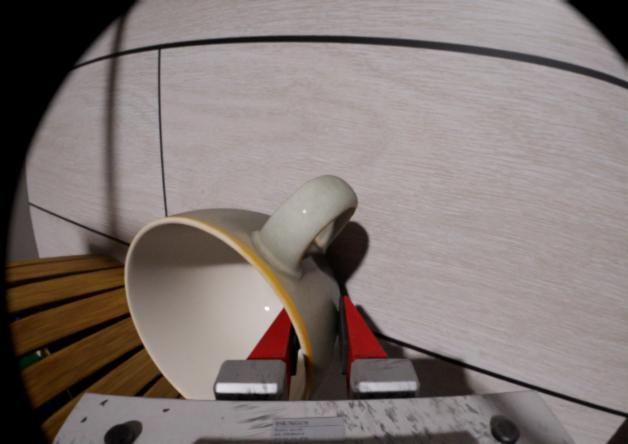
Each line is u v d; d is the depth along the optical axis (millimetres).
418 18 117
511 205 132
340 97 142
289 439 59
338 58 135
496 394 73
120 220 240
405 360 87
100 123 211
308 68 142
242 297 192
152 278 146
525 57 109
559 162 118
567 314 138
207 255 169
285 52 143
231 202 189
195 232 144
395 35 123
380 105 137
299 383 149
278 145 163
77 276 211
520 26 105
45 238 318
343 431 62
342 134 148
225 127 171
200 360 167
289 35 139
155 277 148
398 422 65
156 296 152
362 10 123
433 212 146
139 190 218
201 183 192
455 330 163
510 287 144
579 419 154
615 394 141
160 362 153
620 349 134
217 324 182
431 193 143
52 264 210
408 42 122
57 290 188
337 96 142
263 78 152
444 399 71
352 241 167
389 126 139
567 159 117
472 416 67
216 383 75
